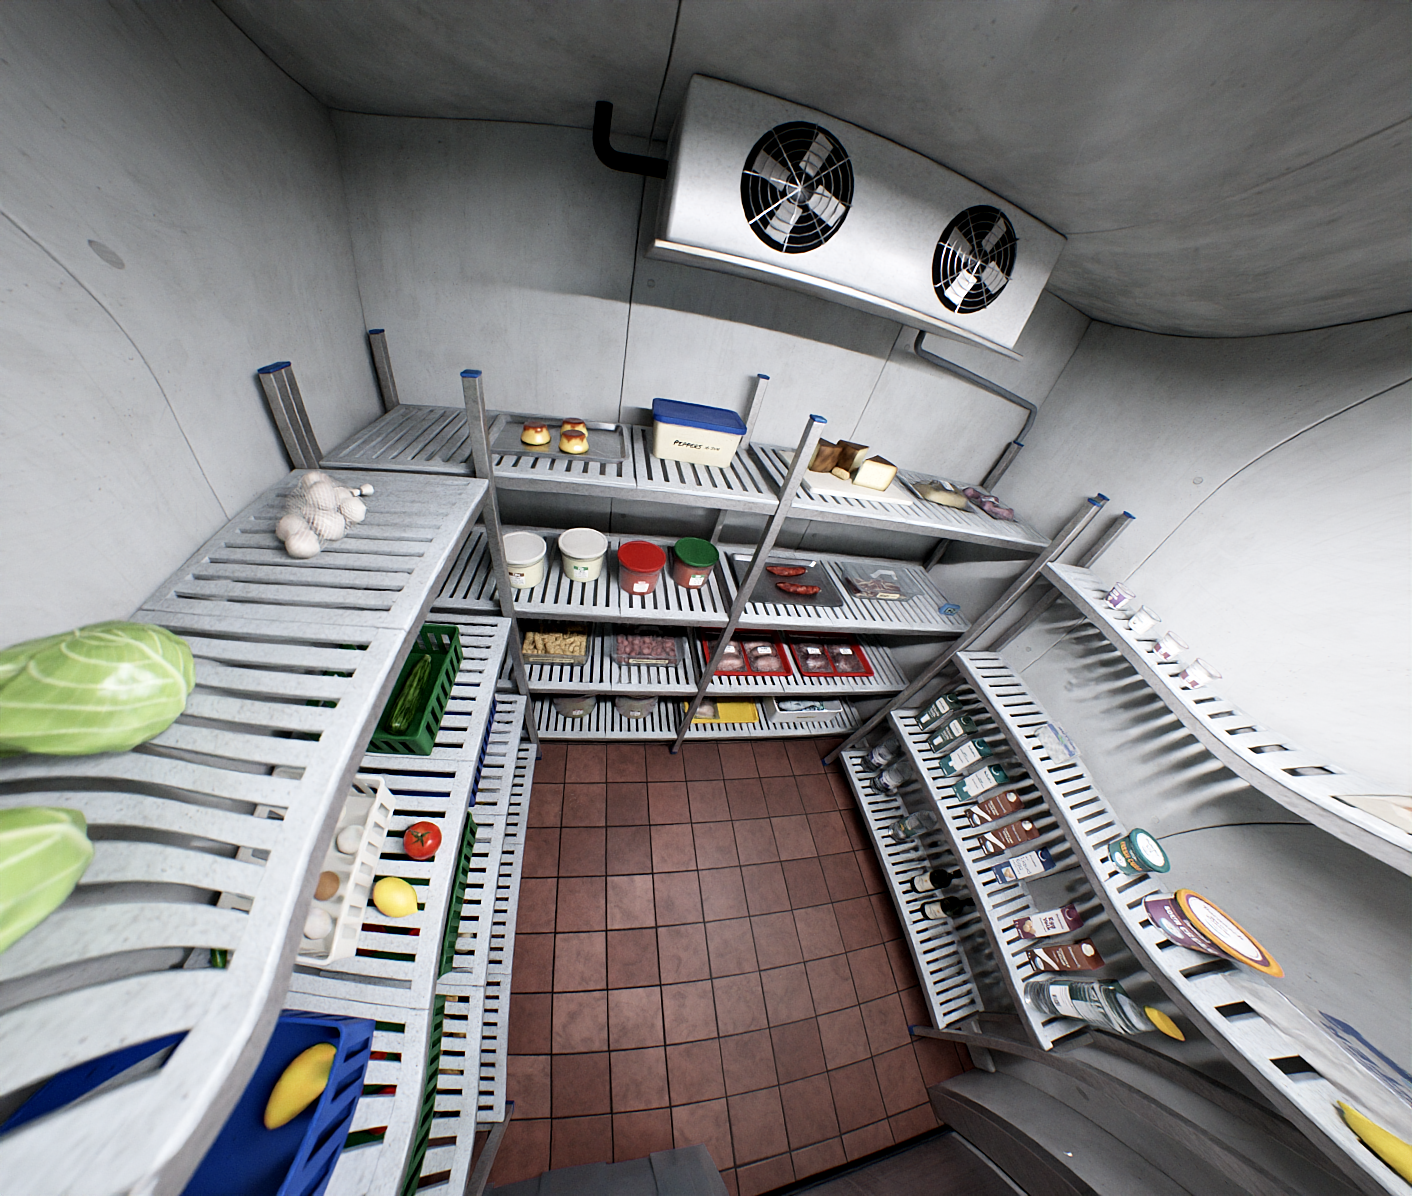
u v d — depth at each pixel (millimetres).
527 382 1055
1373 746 526
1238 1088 628
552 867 1468
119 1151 146
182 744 286
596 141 563
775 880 1554
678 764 1898
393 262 793
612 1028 1098
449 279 845
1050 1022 832
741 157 473
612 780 1783
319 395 765
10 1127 275
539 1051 1008
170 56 374
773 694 1574
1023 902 1014
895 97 345
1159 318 682
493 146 653
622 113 559
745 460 1057
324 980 432
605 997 1169
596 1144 828
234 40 425
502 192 726
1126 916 629
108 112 334
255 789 282
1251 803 606
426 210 726
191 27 392
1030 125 324
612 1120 883
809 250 573
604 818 1649
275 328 591
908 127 398
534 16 323
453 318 912
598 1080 969
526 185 723
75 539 320
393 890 518
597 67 404
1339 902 547
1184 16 246
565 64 402
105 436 338
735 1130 889
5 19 304
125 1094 154
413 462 758
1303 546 574
